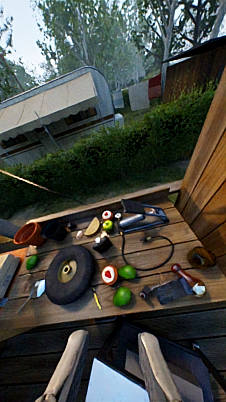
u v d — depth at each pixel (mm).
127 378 352
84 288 436
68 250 544
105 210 730
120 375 358
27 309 490
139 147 2724
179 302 382
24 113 3061
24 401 817
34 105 3092
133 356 640
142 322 924
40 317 458
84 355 64
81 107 2513
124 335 765
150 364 55
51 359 921
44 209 3185
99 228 672
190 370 616
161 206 667
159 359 57
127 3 23059
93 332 960
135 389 335
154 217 629
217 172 398
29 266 592
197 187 520
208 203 479
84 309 437
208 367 568
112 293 448
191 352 662
